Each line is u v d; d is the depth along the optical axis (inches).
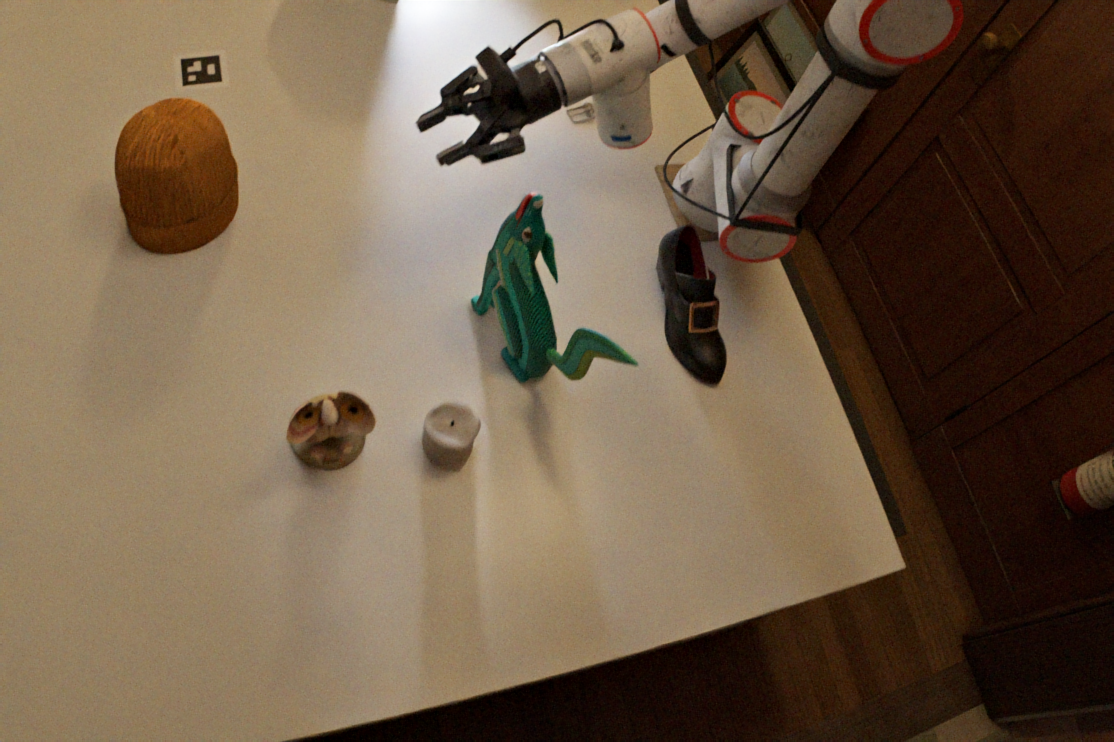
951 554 80.97
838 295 92.71
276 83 52.30
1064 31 59.97
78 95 48.27
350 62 54.60
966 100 70.94
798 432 49.82
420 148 52.60
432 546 41.43
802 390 51.30
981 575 77.96
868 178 85.68
